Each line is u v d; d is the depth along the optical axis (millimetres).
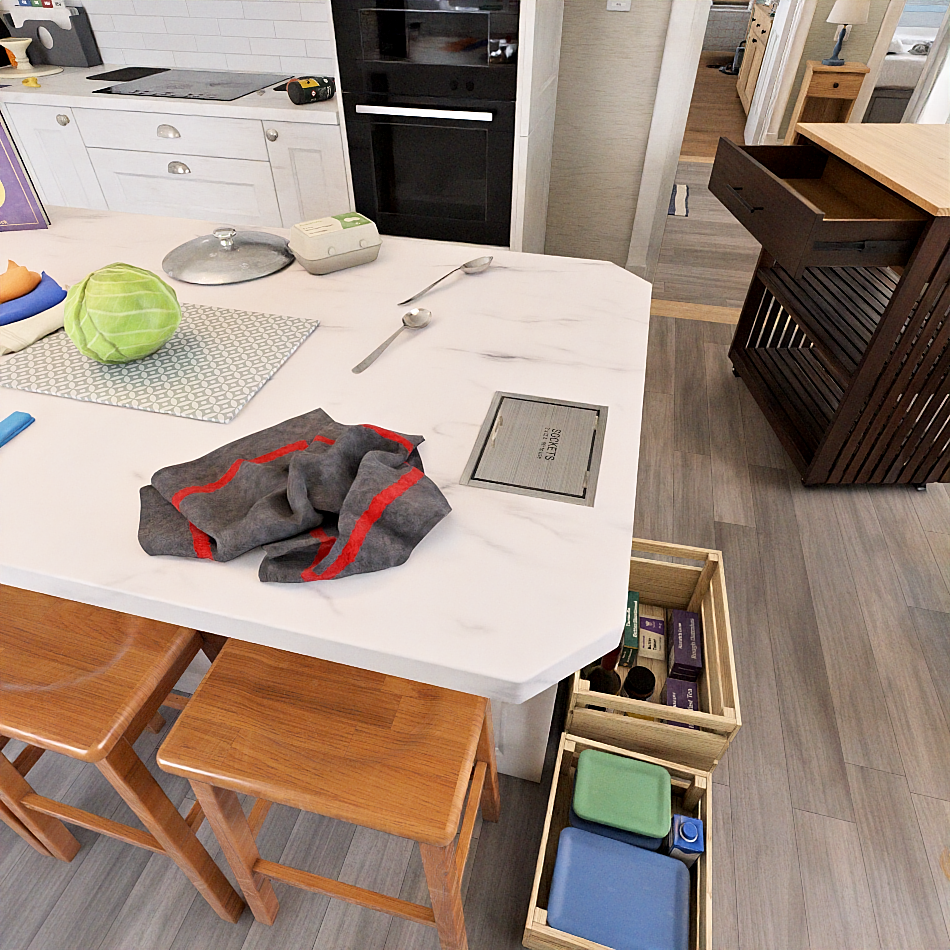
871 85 4326
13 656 832
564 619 558
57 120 2346
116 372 851
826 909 1159
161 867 1206
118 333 783
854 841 1246
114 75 2567
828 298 2063
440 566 604
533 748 1230
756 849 1234
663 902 1084
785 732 1415
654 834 1120
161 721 1409
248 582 588
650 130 2449
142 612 597
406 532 607
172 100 2224
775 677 1519
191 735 741
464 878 1194
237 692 784
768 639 1600
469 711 765
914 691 1492
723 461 2136
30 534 633
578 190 2679
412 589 583
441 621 556
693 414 2342
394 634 545
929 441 1834
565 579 592
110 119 2325
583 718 1274
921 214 1569
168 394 812
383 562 588
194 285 1075
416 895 1173
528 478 699
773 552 1824
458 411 798
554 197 2722
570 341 935
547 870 1196
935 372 1673
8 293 954
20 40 2550
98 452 732
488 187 2148
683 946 1034
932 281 1500
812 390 2245
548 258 1170
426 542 627
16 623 871
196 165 2360
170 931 1129
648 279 3013
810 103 4452
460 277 1105
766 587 1727
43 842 1159
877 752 1381
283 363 884
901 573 1766
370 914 1150
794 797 1309
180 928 1133
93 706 768
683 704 1369
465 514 657
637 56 2322
